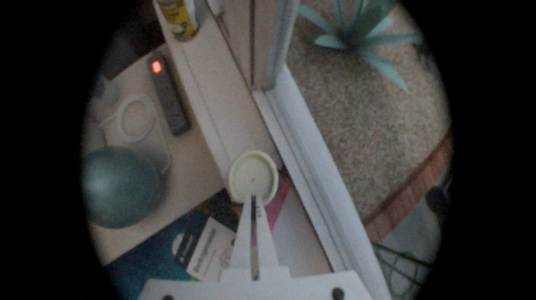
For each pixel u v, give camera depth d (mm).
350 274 80
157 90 432
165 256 418
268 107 281
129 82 461
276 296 71
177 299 66
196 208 437
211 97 344
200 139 461
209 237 432
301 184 272
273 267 97
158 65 439
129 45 779
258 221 144
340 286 75
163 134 454
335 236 267
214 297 69
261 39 198
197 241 428
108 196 256
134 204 308
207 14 365
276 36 177
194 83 345
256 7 171
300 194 270
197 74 347
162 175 442
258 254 110
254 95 281
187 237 427
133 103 455
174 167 447
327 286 75
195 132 462
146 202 342
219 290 73
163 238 423
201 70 349
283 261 321
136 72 466
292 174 272
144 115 455
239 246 116
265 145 343
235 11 223
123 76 461
